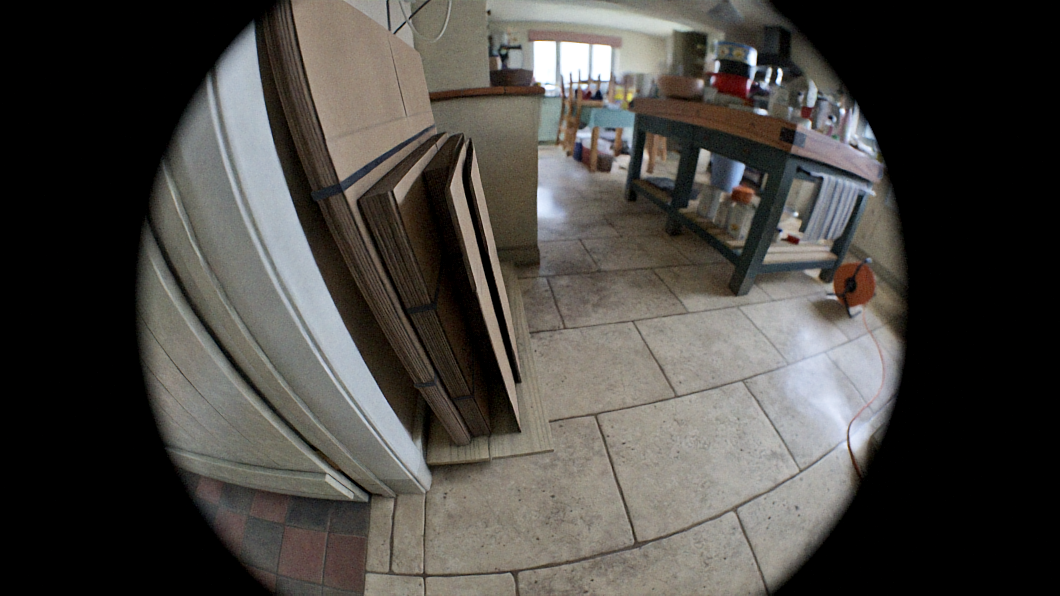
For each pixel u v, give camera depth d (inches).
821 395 32.75
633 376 39.60
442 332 19.75
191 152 6.50
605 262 64.75
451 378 23.15
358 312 19.23
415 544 23.02
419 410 29.88
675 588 18.42
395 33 24.68
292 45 7.88
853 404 29.88
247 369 13.49
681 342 44.36
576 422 34.37
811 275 60.43
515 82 42.17
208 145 6.65
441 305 20.04
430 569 21.16
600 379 39.48
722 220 60.10
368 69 15.83
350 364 16.03
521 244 61.45
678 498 25.78
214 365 11.60
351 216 13.33
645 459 29.88
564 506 26.42
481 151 48.89
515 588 20.09
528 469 29.83
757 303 51.81
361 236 14.15
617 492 27.19
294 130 10.06
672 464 29.00
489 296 25.13
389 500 26.49
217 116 6.33
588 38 171.78
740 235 55.42
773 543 19.19
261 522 21.46
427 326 19.34
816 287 55.98
